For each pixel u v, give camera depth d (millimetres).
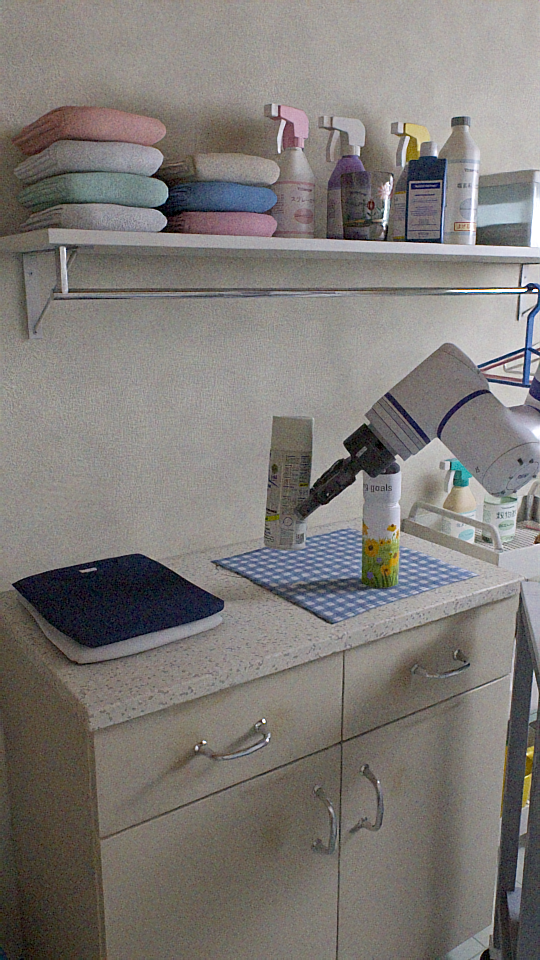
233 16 1337
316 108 1463
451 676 1252
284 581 1341
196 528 1496
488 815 1463
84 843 1040
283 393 1548
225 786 1090
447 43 1606
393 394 1167
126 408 1368
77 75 1213
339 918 1282
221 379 1463
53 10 1176
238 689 1069
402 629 1213
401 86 1562
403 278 1663
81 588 1200
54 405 1295
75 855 1083
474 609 1320
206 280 1406
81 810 1031
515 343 1902
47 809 1176
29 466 1292
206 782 1070
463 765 1389
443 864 1414
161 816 1040
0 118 1164
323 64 1453
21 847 1357
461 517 1646
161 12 1267
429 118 1618
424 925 1418
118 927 1034
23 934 1441
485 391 1125
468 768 1399
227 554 1482
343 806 1234
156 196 1087
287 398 1556
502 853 1419
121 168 1055
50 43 1183
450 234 1536
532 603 1232
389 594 1283
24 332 1245
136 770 1001
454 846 1422
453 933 1475
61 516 1340
